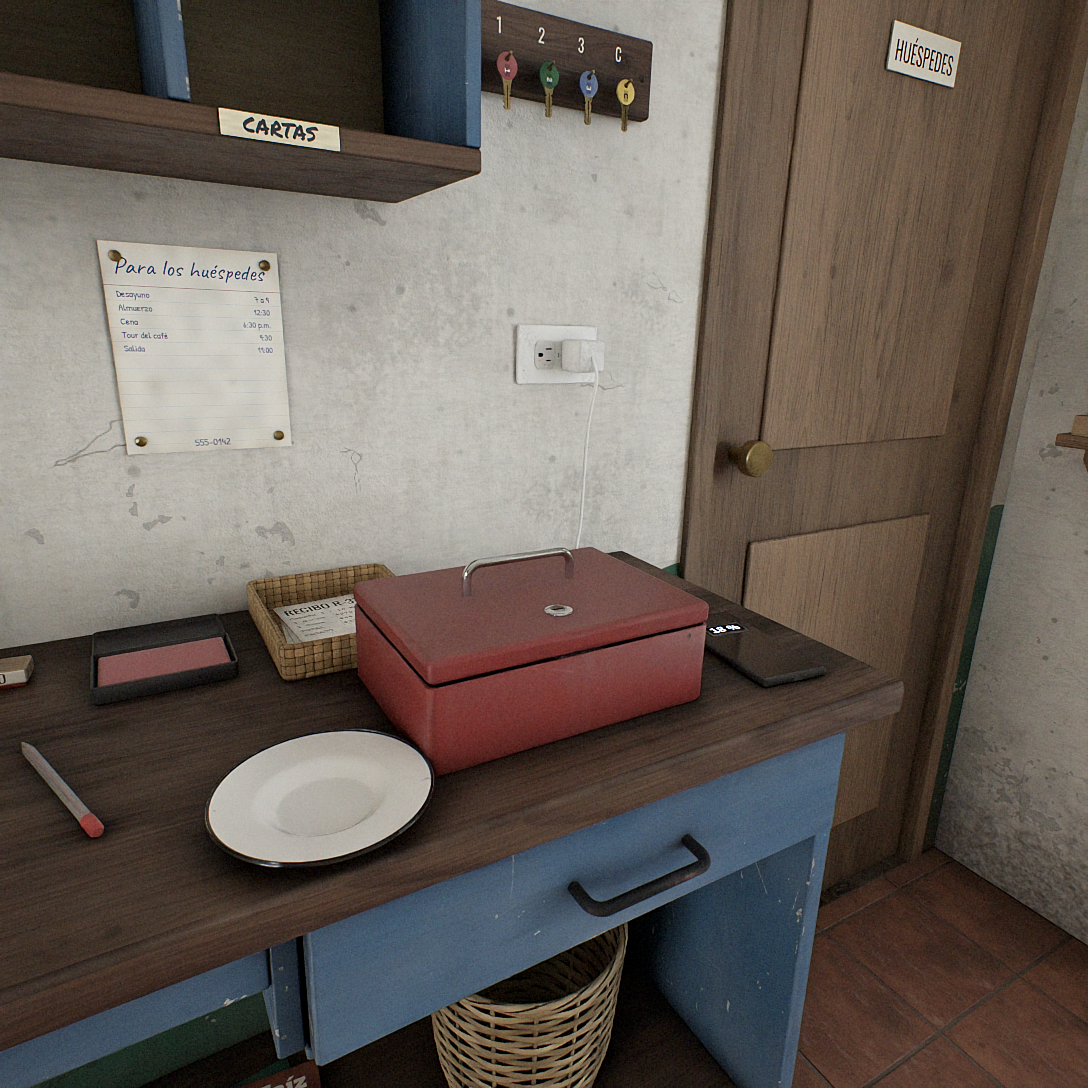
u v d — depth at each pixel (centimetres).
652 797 54.2
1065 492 144.0
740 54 92.2
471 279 83.4
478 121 58.7
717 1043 92.6
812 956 145.9
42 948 37.2
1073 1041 130.9
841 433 124.2
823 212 109.2
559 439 94.9
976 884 166.4
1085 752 146.8
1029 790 157.0
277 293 73.4
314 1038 47.1
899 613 147.2
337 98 71.2
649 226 93.4
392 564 87.6
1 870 42.2
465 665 50.0
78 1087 84.9
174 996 43.4
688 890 62.6
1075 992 140.5
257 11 66.2
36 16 59.1
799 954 78.6
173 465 73.0
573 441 96.0
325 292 75.9
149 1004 42.7
